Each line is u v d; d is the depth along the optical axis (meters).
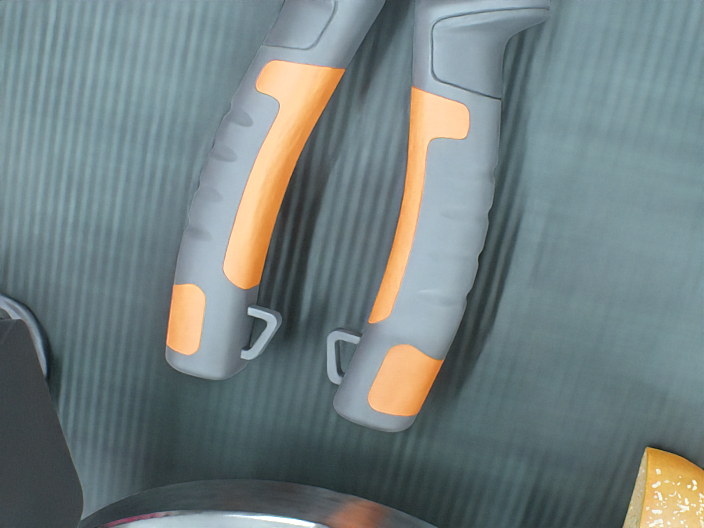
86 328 0.281
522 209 0.244
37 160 0.270
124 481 0.294
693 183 0.233
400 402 0.234
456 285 0.227
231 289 0.237
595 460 0.258
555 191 0.241
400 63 0.240
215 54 0.250
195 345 0.241
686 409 0.249
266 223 0.238
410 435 0.268
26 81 0.264
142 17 0.252
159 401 0.283
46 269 0.279
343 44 0.222
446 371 0.260
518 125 0.238
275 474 0.281
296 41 0.222
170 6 0.249
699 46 0.224
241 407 0.277
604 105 0.232
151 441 0.287
